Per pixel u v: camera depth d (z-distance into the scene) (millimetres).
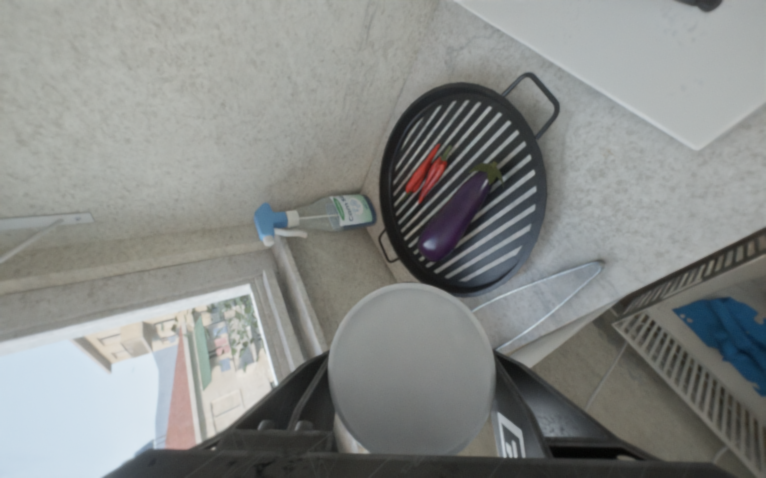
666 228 242
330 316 502
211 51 319
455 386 96
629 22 199
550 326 338
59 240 402
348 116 480
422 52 439
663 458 584
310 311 442
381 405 96
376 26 386
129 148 355
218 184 459
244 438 54
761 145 197
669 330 831
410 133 489
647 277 258
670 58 185
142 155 369
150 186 406
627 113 252
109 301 413
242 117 394
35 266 382
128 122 333
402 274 570
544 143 313
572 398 594
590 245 291
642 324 844
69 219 384
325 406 98
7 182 321
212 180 448
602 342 761
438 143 436
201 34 303
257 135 426
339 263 588
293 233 509
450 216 382
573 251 305
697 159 222
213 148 408
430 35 421
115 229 432
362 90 454
